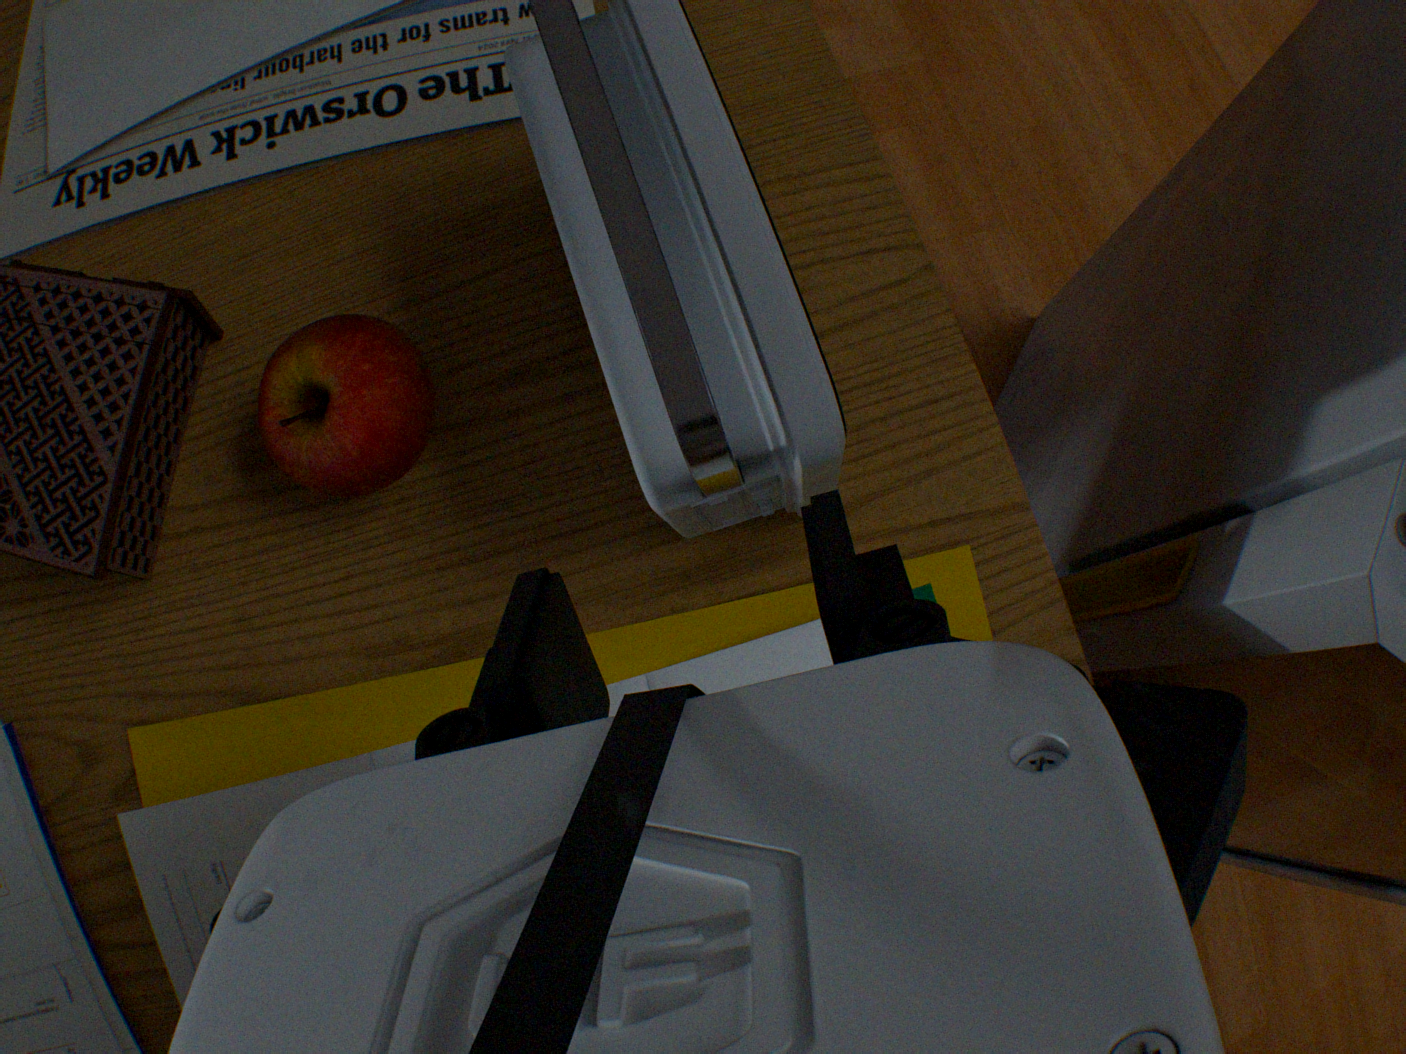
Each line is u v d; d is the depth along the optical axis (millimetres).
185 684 364
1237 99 653
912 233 393
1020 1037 64
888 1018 69
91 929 347
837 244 392
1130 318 705
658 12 269
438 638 368
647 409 279
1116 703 123
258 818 340
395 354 330
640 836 92
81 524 313
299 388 325
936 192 1189
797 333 253
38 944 337
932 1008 69
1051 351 954
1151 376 585
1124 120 1211
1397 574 254
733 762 102
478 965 87
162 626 368
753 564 372
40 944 337
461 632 368
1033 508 717
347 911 98
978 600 364
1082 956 69
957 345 386
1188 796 105
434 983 86
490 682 158
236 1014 88
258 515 375
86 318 322
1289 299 411
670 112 265
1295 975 1030
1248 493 372
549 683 168
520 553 373
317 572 371
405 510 375
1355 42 431
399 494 376
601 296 285
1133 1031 63
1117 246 876
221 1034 86
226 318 388
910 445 379
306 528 374
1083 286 952
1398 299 299
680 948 83
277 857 111
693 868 90
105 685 364
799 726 105
